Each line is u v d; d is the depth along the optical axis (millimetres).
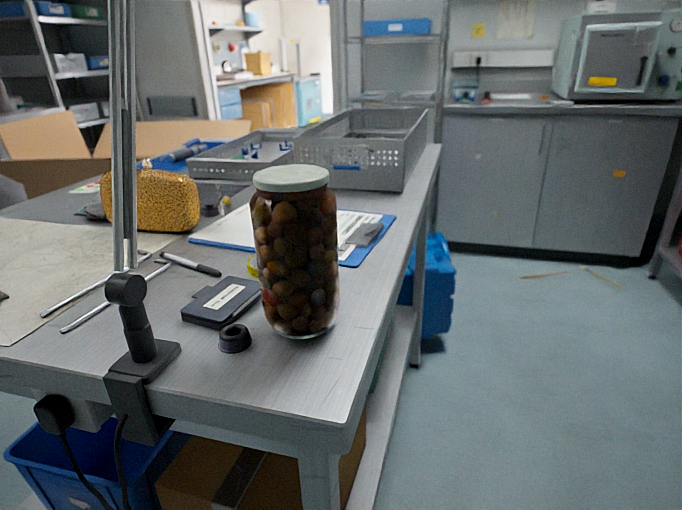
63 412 533
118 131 390
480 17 2756
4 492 1345
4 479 1387
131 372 433
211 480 760
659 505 1252
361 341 488
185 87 3495
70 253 724
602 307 2190
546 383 1713
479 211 2602
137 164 1302
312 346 483
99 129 3888
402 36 2572
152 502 882
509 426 1525
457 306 2234
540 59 2728
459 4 2756
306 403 405
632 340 1943
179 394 423
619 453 1414
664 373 1746
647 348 1890
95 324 533
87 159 1893
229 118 4745
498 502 1273
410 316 1666
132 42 396
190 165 1119
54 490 887
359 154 965
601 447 1436
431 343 1962
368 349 475
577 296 2291
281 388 424
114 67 380
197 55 3343
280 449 527
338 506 528
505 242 2641
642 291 2319
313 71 7645
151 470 862
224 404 411
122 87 3646
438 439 1483
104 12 3406
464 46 2848
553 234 2544
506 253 2741
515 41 2761
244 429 419
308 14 7269
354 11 2933
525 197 2496
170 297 588
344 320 527
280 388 424
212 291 570
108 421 1127
